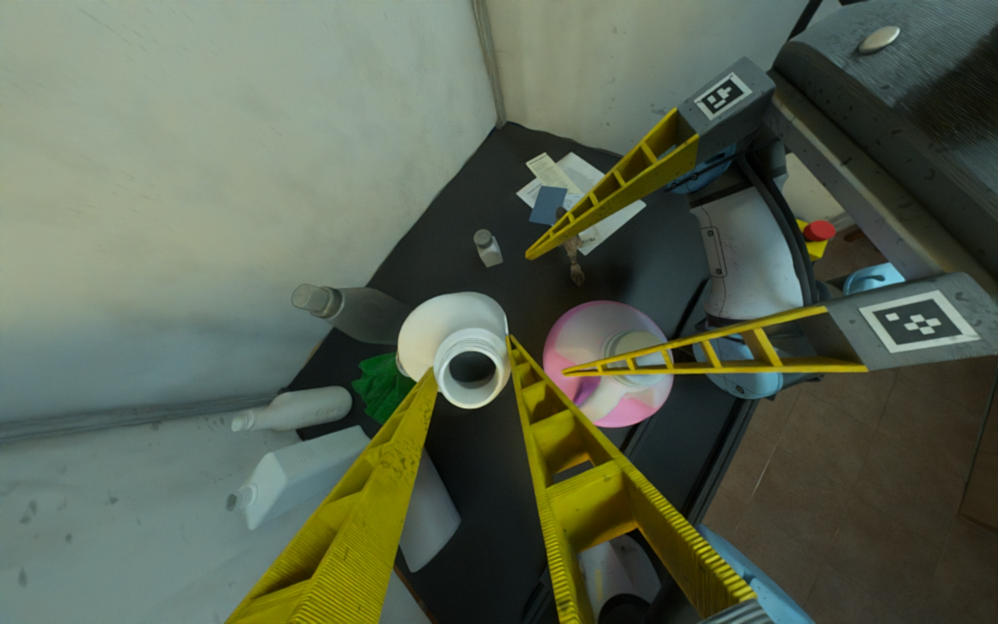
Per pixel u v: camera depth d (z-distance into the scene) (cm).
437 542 31.3
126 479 28.3
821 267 102.4
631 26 34.9
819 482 81.0
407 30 37.7
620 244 48.6
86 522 23.5
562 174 56.9
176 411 36.5
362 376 51.2
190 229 29.3
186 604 23.3
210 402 41.3
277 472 30.1
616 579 26.2
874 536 73.6
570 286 48.1
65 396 27.2
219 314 36.6
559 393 5.2
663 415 37.9
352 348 54.2
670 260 45.5
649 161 8.6
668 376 18.7
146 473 29.9
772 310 18.9
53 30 17.3
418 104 45.6
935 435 77.7
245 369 44.6
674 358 38.8
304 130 33.9
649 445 37.1
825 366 5.2
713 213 20.2
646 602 23.9
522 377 7.2
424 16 38.3
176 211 27.5
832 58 5.2
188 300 32.7
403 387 46.5
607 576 26.8
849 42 5.0
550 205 54.9
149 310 29.8
